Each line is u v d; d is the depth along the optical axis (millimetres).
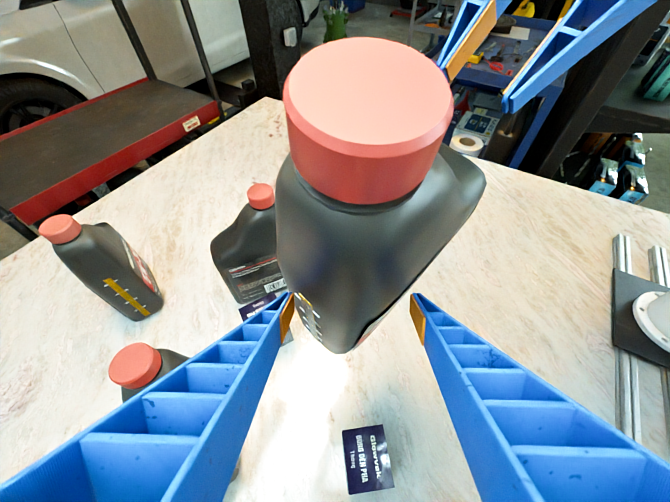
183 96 1068
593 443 68
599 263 620
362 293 102
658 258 603
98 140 884
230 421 75
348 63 66
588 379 475
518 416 73
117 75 2137
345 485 391
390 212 78
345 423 436
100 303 560
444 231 123
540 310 552
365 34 4160
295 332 524
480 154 1512
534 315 545
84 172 778
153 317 542
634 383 452
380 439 344
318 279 108
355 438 344
